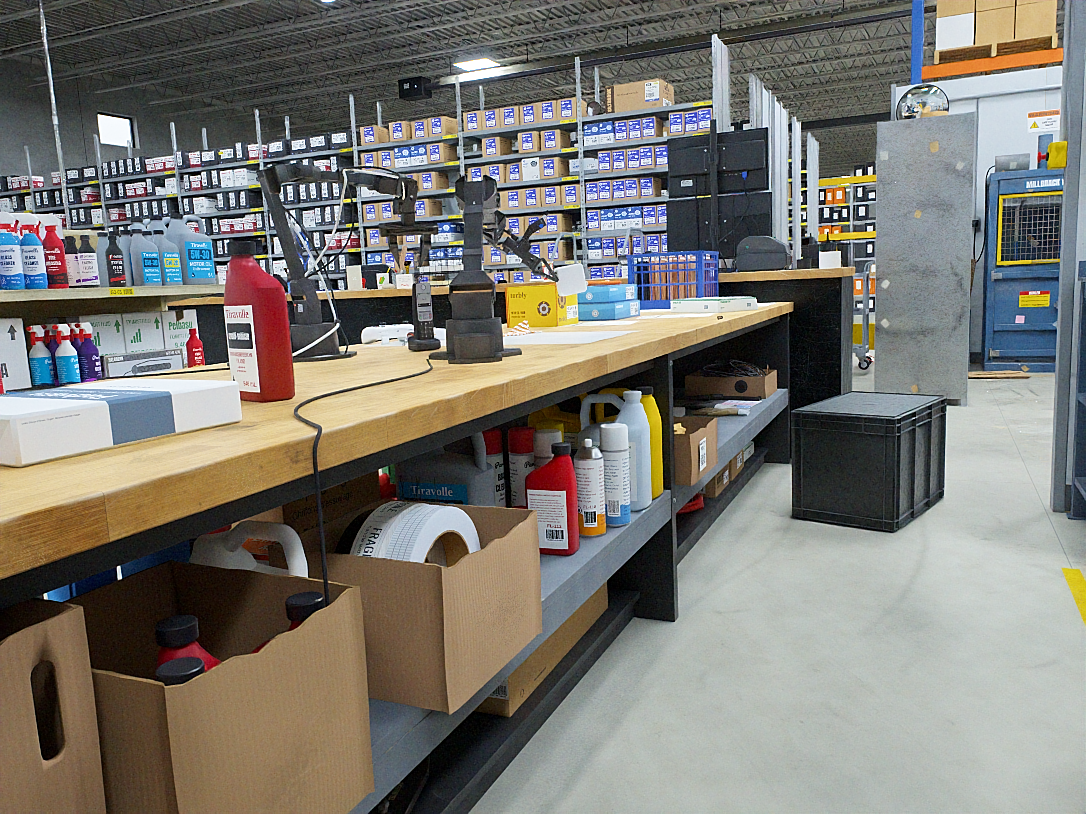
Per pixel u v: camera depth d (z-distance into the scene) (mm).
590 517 1929
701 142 4612
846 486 3187
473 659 1208
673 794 1601
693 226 4672
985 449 4405
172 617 912
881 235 5797
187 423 1001
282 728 848
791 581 2665
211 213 8942
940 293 5705
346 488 2069
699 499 3216
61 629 713
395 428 1106
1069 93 3063
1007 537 2993
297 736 868
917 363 5828
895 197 5727
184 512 795
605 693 2002
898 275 5792
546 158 7326
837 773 1643
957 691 1936
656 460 2227
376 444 1069
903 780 1612
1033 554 2809
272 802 834
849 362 4635
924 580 2622
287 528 1081
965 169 5536
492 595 1256
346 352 2032
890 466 3069
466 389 1303
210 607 1065
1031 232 7618
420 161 7824
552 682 1896
